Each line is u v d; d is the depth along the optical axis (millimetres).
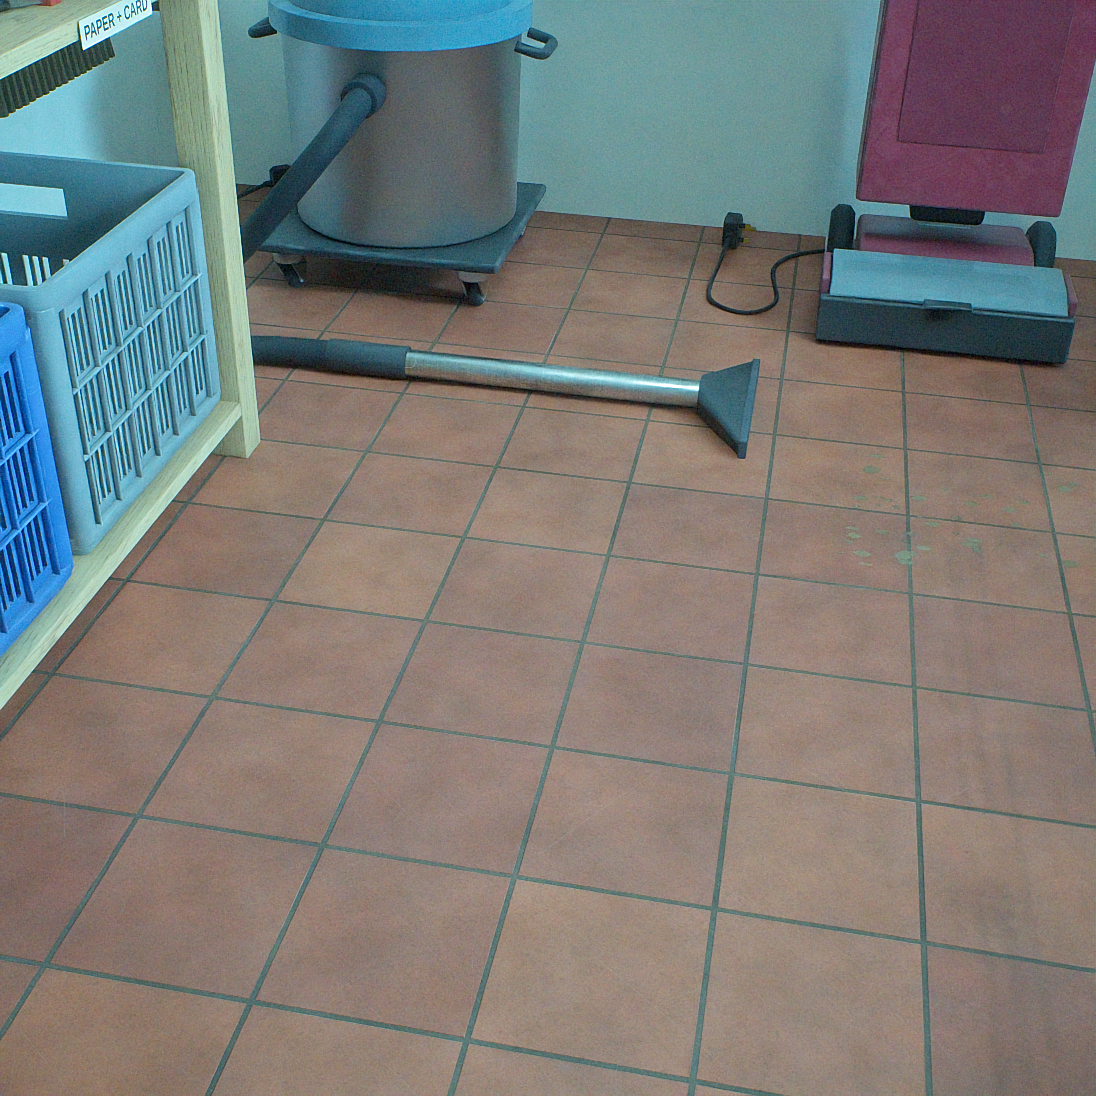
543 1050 936
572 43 2135
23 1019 947
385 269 2061
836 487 1564
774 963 1002
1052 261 1970
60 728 1195
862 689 1265
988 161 1793
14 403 1127
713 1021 959
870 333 1851
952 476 1591
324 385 1743
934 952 1014
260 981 978
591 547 1450
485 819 1116
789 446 1640
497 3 1814
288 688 1247
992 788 1160
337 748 1182
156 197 1331
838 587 1399
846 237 2005
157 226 1326
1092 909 1052
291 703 1229
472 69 1808
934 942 1021
